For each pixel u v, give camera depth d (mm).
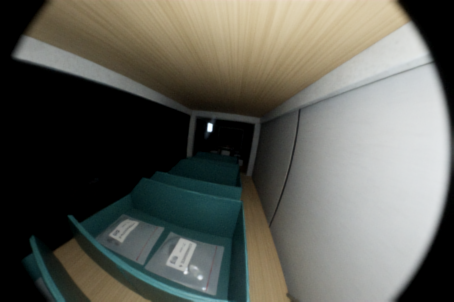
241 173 725
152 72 192
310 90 157
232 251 170
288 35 77
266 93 256
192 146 710
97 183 843
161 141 3051
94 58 103
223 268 147
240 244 127
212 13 67
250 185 546
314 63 103
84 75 104
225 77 210
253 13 62
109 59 119
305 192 180
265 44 100
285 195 256
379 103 54
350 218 75
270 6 51
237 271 99
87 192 678
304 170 198
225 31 90
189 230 230
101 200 830
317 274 81
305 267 107
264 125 598
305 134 210
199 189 271
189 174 450
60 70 63
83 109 1305
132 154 2745
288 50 99
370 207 56
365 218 57
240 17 69
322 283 66
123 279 64
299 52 96
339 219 90
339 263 62
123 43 93
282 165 310
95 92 1595
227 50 125
